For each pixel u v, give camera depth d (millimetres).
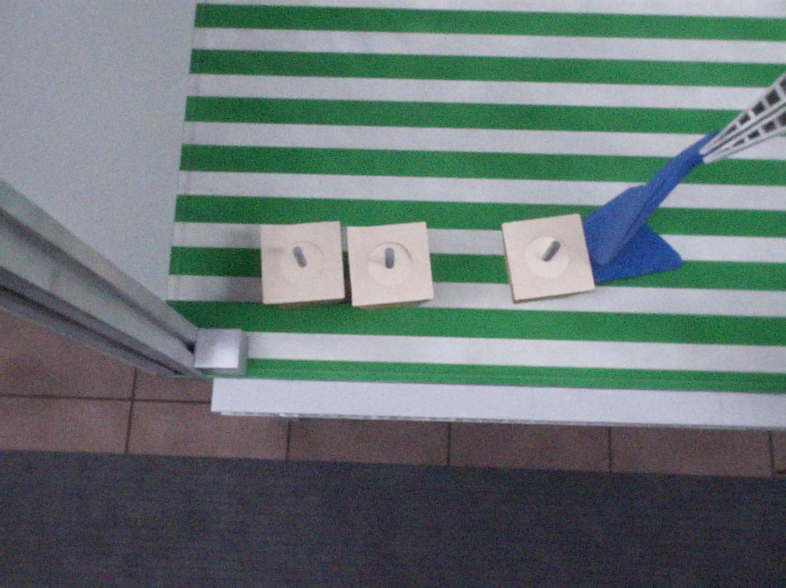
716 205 736
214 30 782
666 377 696
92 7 529
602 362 700
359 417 730
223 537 1384
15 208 352
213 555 1376
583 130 755
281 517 1392
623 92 765
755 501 1398
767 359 700
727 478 1412
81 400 1449
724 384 695
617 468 1418
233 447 1428
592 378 696
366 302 642
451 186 741
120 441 1430
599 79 768
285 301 642
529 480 1407
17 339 1477
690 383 695
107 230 567
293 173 744
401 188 740
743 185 741
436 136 754
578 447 1427
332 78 769
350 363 700
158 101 677
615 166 746
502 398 695
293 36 780
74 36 502
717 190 740
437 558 1374
